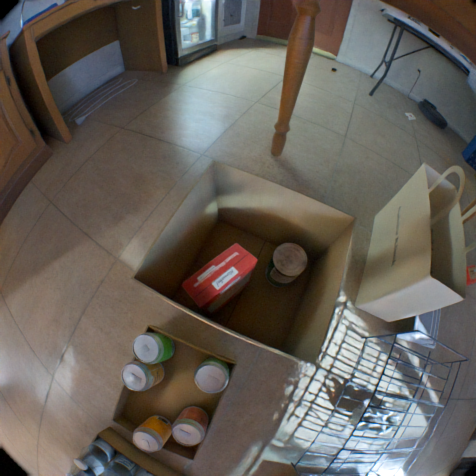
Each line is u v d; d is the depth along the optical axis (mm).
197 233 499
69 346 416
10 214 577
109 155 732
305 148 800
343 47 1351
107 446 244
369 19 961
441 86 1060
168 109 883
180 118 847
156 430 287
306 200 396
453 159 993
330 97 1053
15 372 302
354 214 672
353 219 378
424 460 214
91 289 501
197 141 778
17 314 411
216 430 371
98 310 479
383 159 831
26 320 413
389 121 1028
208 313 427
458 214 371
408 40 915
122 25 796
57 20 243
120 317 479
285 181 711
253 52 1364
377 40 1113
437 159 934
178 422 293
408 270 357
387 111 1097
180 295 518
